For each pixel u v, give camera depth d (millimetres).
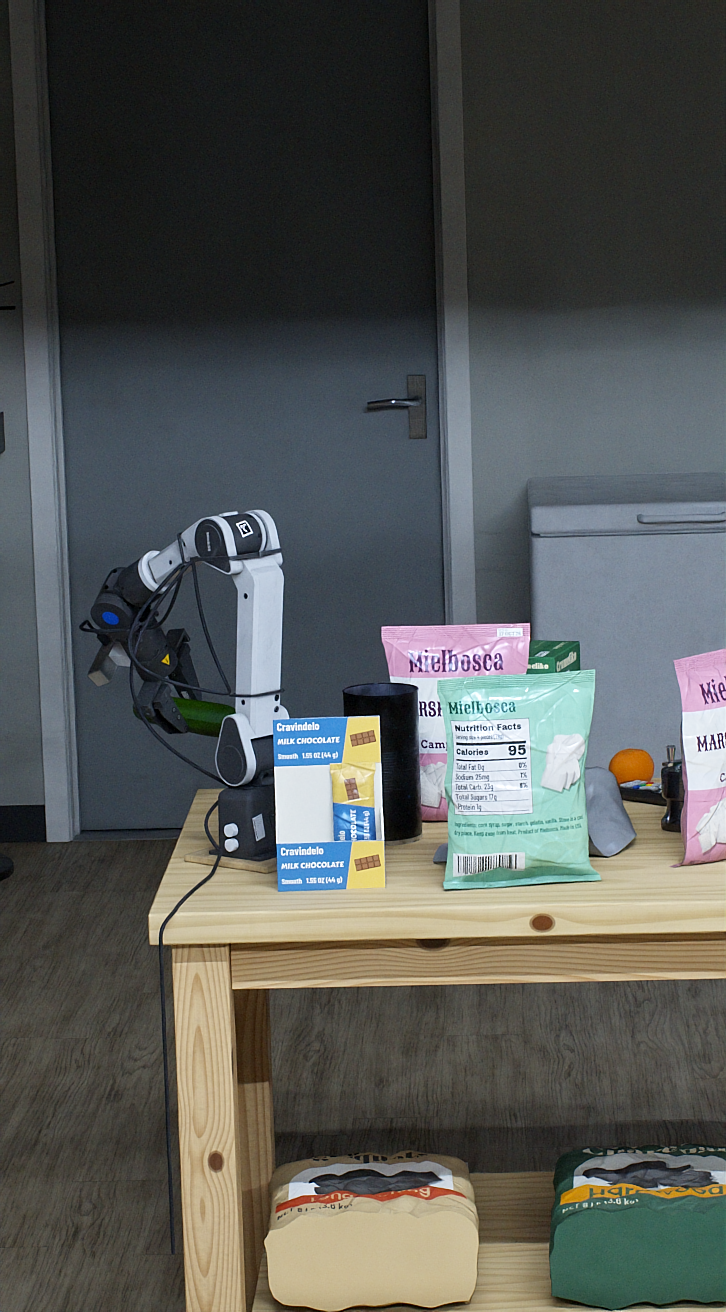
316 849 4487
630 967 4441
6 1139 6233
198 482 8560
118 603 4781
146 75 8418
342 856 4489
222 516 4658
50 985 7270
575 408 8424
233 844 4635
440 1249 4604
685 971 4440
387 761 4718
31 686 8570
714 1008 6933
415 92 8403
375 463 8538
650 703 7886
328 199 8448
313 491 8554
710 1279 4589
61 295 8504
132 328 8510
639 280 8373
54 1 8400
